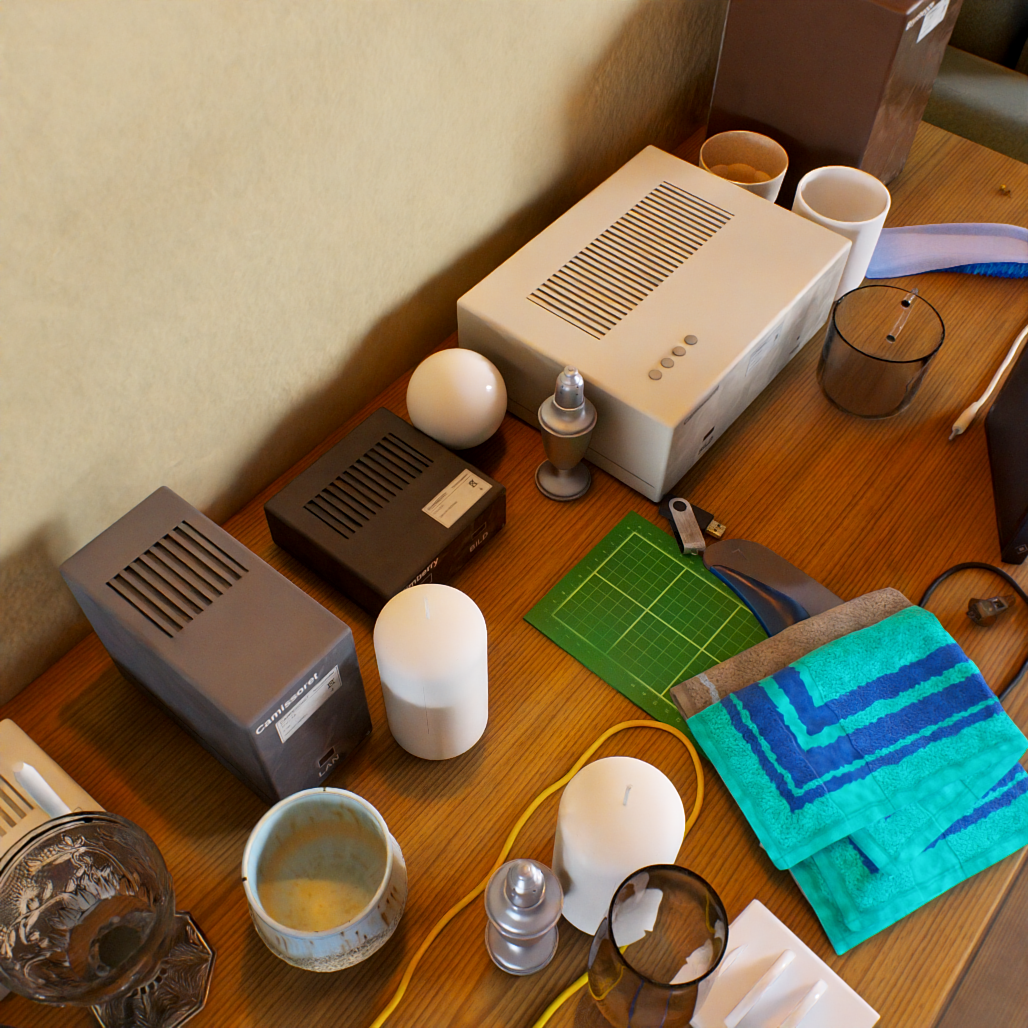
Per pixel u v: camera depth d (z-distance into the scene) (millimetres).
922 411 931
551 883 608
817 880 678
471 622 661
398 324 906
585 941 672
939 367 961
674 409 799
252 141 669
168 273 671
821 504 871
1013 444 846
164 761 739
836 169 968
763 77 993
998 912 1292
